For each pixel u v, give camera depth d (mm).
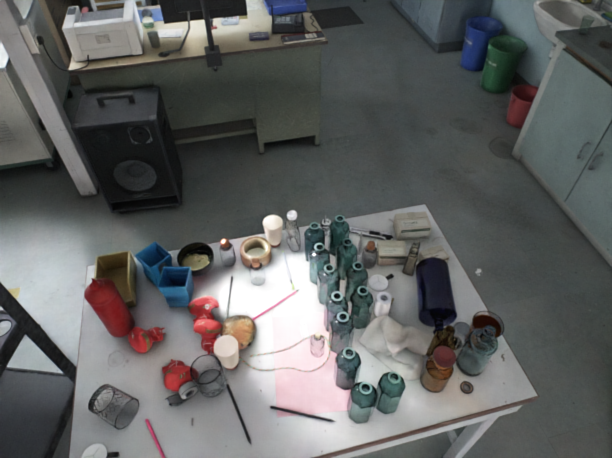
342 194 2788
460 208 2708
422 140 3155
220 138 3170
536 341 2118
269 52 2526
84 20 2373
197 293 1393
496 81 3480
